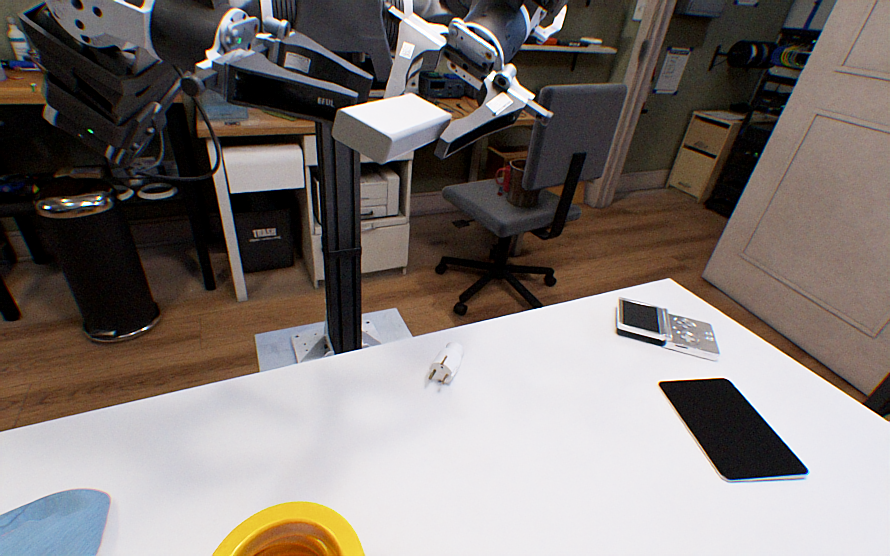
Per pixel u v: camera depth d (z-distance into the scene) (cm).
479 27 38.1
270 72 30.2
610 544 46.4
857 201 171.8
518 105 38.4
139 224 218.8
